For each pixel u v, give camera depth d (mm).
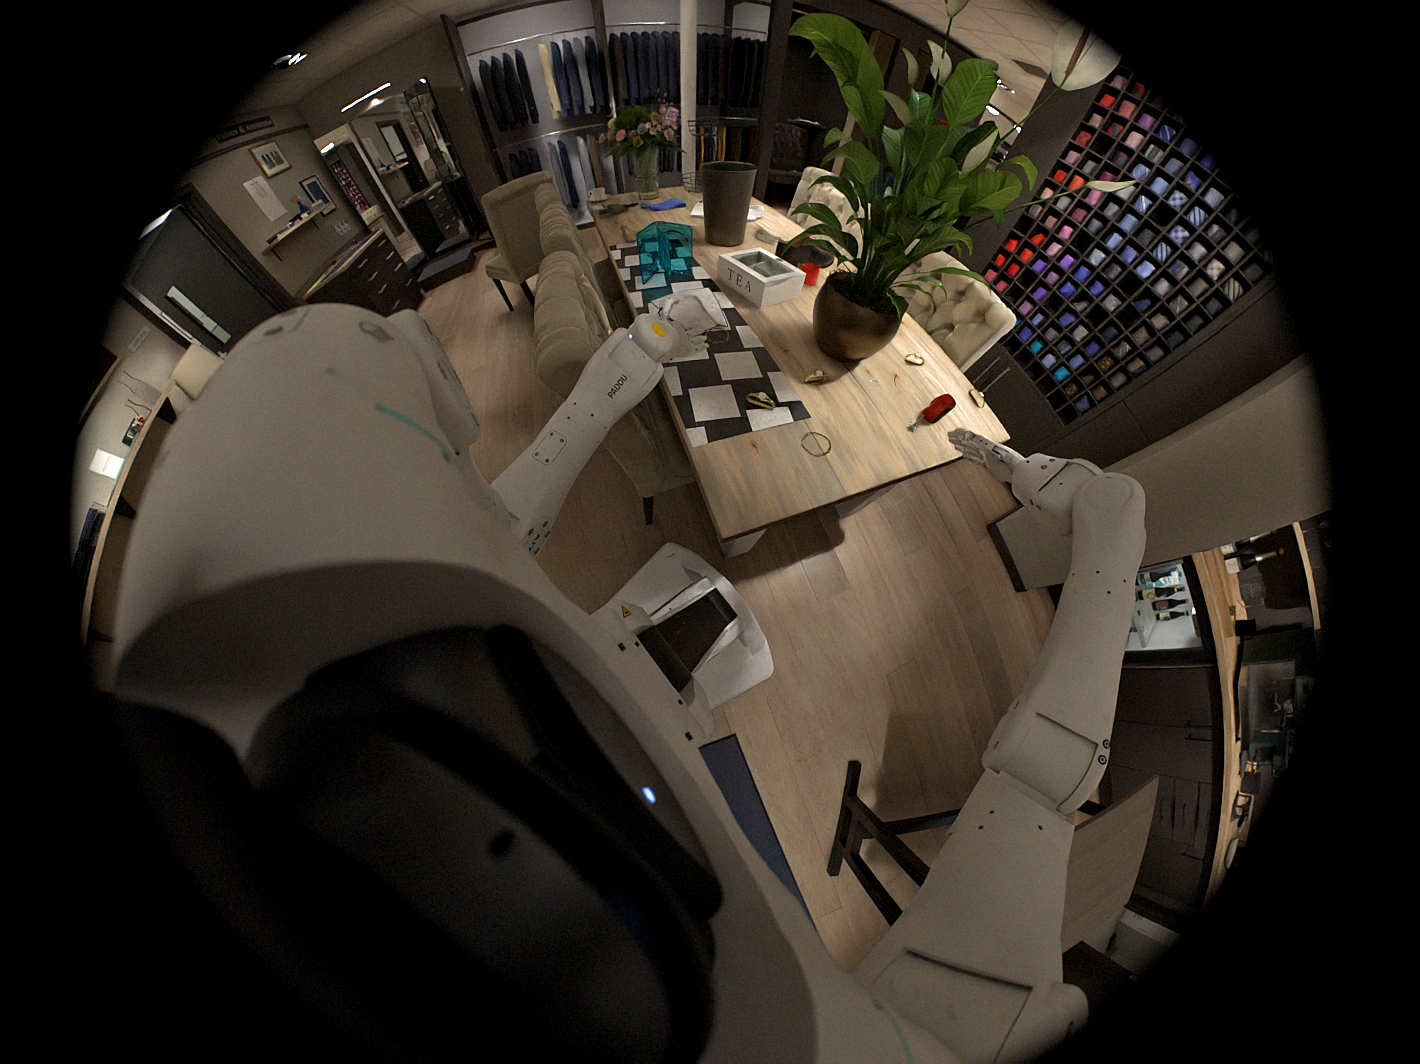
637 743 101
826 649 1165
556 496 365
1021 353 1126
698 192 1215
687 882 56
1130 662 725
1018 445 1316
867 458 591
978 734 998
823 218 441
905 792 932
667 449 937
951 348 748
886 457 594
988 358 1305
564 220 633
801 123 2052
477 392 1638
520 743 59
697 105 1741
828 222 444
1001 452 334
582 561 1279
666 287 800
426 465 58
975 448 417
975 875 76
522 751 57
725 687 784
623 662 155
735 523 536
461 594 59
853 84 188
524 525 328
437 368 110
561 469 357
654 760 107
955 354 742
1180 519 400
